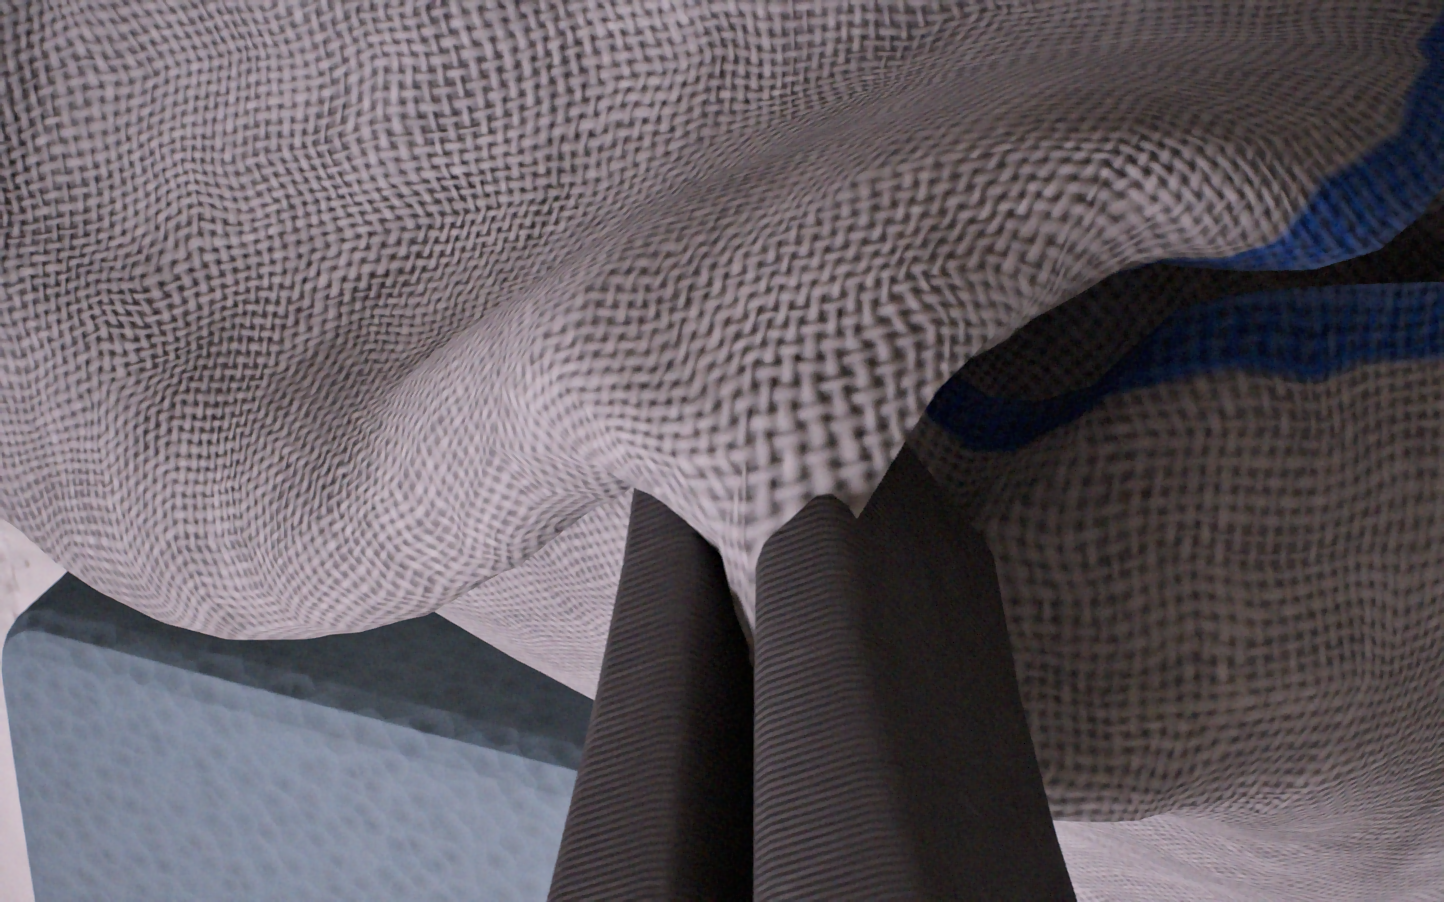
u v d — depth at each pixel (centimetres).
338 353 13.5
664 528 9.7
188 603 13.8
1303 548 11.2
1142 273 13.9
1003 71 11.8
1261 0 12.2
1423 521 11.7
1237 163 9.9
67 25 14.1
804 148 10.8
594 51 13.6
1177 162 9.8
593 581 14.7
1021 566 11.1
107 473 14.0
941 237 9.6
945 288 9.5
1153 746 10.9
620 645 9.4
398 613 12.4
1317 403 11.3
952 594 10.2
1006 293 9.7
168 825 24.8
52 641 24.1
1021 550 11.1
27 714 24.6
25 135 14.3
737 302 9.7
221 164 14.2
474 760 23.0
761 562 9.3
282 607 13.1
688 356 9.7
